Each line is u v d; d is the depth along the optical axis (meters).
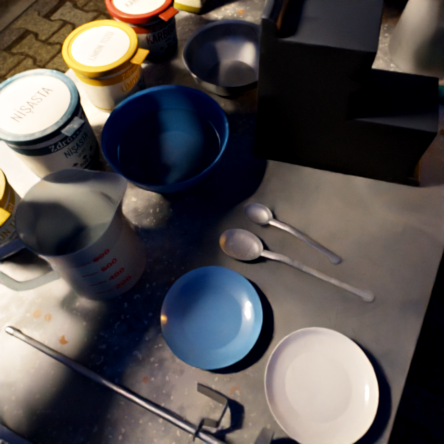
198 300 0.483
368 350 0.452
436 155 0.574
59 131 0.485
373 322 0.467
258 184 0.562
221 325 0.468
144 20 0.602
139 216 0.544
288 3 0.416
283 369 0.441
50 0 2.085
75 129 0.483
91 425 0.426
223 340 0.460
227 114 0.624
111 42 0.575
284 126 0.507
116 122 0.550
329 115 0.470
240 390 0.437
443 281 1.302
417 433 1.103
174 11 0.606
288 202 0.546
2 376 0.453
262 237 0.523
